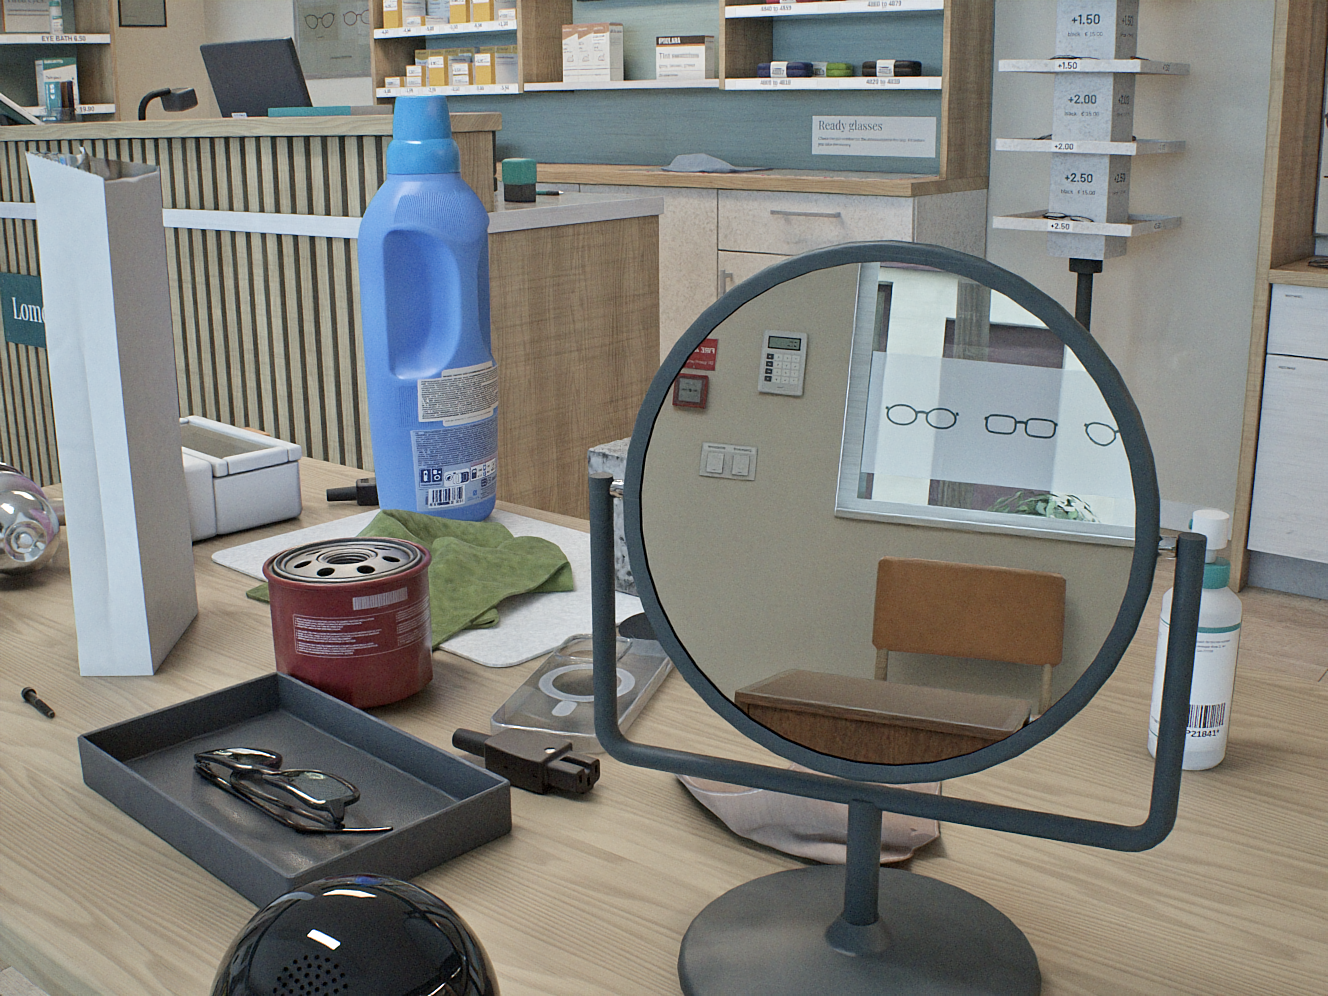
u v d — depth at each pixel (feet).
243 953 1.514
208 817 2.350
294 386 8.401
